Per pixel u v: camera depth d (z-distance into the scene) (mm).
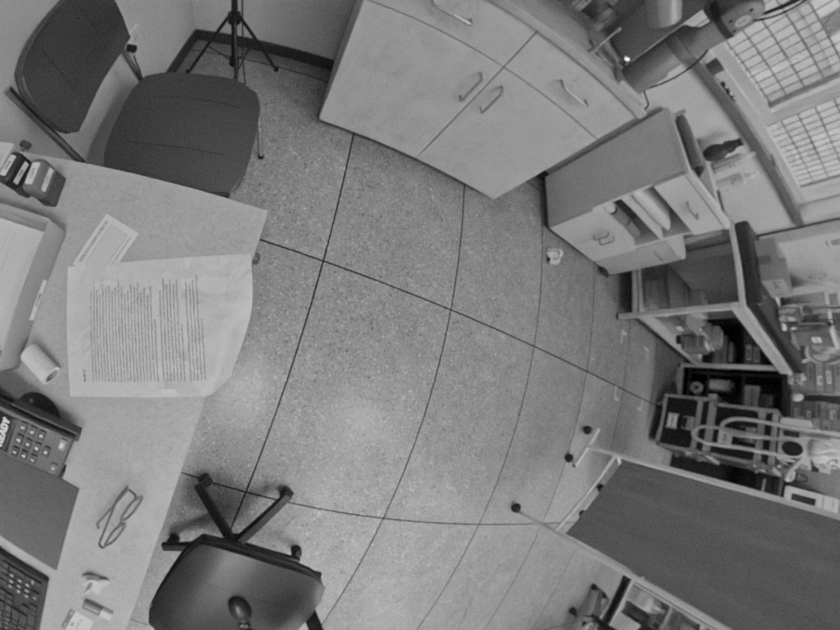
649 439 1057
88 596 385
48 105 519
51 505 408
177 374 441
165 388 439
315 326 1188
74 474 419
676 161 448
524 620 916
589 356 1159
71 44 514
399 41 701
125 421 432
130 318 451
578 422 1108
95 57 604
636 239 859
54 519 404
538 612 917
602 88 422
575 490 1047
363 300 1201
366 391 1155
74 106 601
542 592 945
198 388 437
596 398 1123
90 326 450
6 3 396
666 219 638
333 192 1260
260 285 1208
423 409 1143
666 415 968
